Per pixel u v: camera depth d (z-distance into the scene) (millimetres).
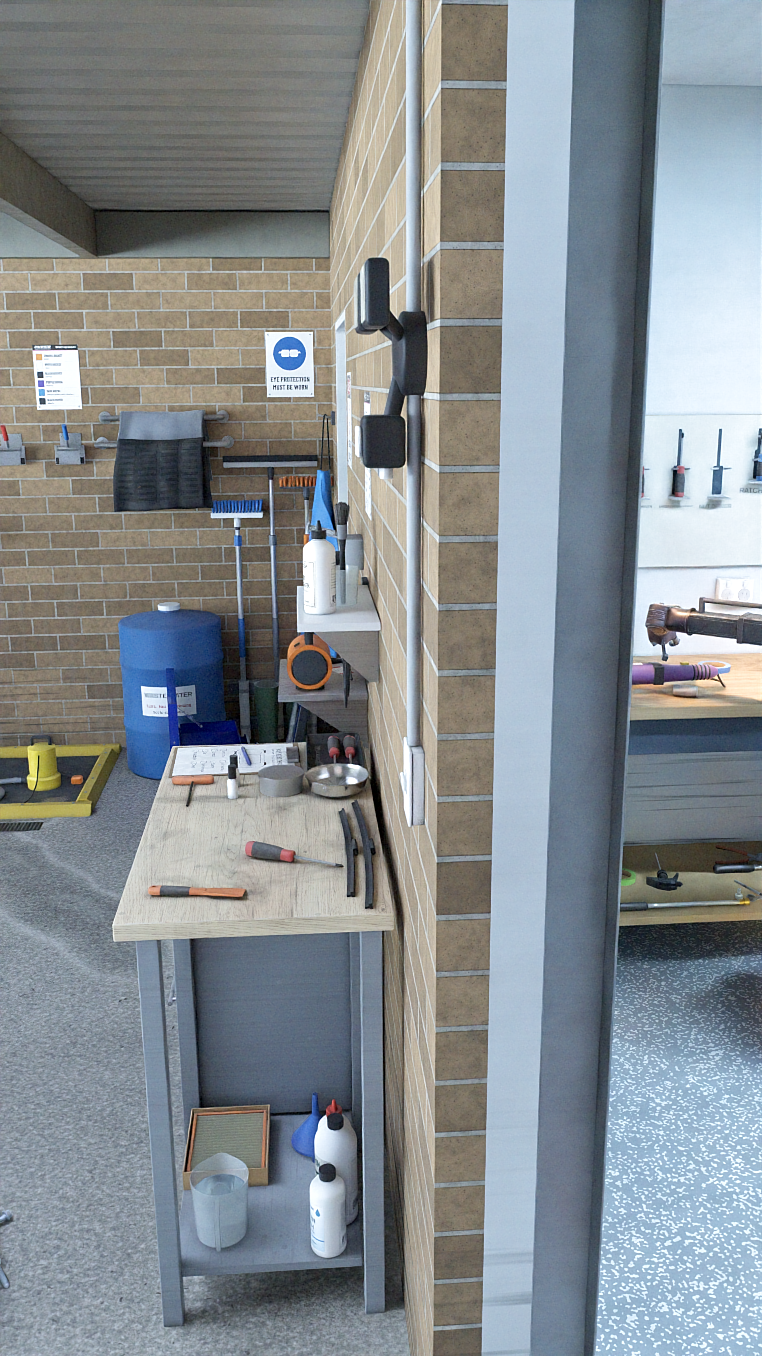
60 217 4312
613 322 1393
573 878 1582
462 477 1373
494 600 1416
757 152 3478
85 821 4803
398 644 2011
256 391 5379
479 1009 1563
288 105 3158
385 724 2387
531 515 1392
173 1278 2196
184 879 2150
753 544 3780
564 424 1420
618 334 1397
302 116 3292
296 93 3053
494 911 1526
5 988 3481
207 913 2012
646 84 1323
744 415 3667
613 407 1419
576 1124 1687
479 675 1439
